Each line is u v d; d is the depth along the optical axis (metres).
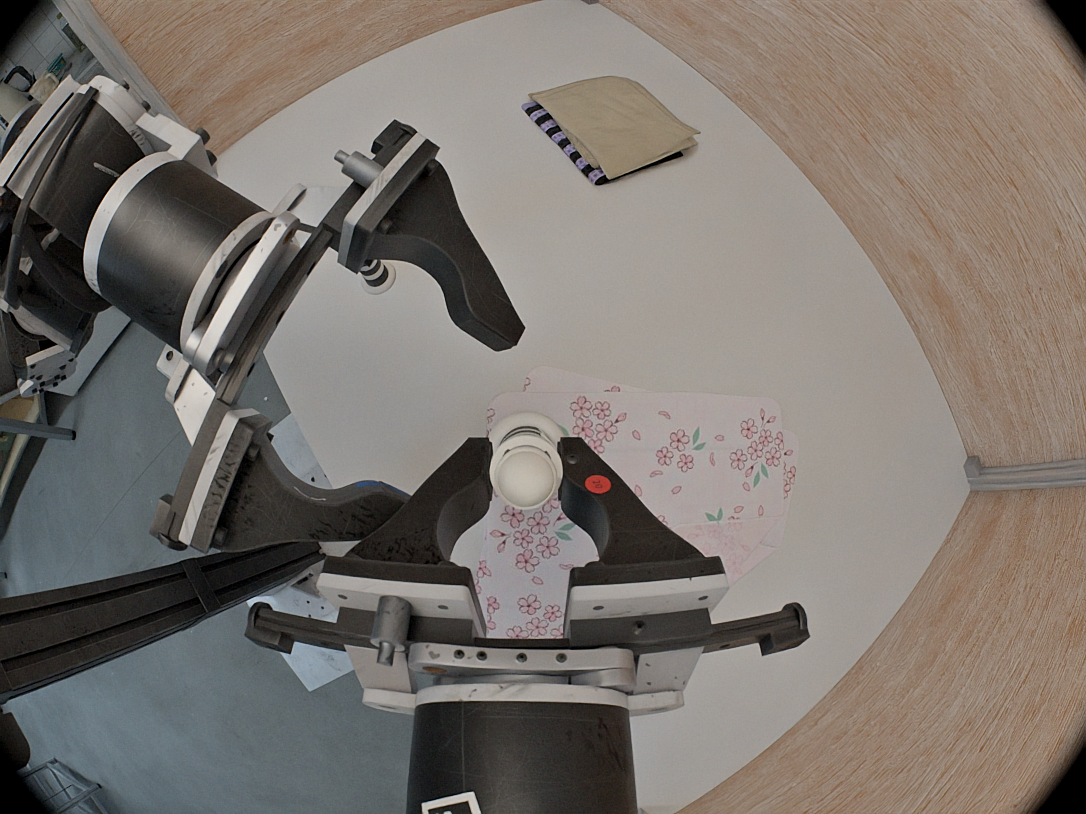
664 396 0.436
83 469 1.001
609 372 0.444
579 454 0.153
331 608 0.599
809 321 0.473
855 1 0.229
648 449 0.426
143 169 0.071
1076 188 0.115
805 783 0.280
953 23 0.140
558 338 0.447
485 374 0.436
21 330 0.097
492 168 0.478
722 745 0.379
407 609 0.094
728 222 0.487
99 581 0.181
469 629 0.100
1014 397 0.333
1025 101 0.123
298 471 0.642
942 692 0.238
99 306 0.105
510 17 0.542
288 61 0.410
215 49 0.301
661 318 0.458
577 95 0.472
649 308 0.459
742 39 0.421
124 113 0.064
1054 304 0.216
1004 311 0.305
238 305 0.095
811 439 0.448
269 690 0.959
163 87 0.286
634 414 0.432
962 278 0.354
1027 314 0.267
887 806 0.166
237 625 0.990
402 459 0.417
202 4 0.221
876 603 0.418
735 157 0.509
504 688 0.073
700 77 0.539
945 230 0.344
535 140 0.489
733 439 0.433
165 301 0.082
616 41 0.542
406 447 0.419
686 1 0.433
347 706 0.979
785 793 0.285
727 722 0.386
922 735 0.212
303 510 0.113
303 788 0.888
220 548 0.097
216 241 0.086
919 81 0.242
